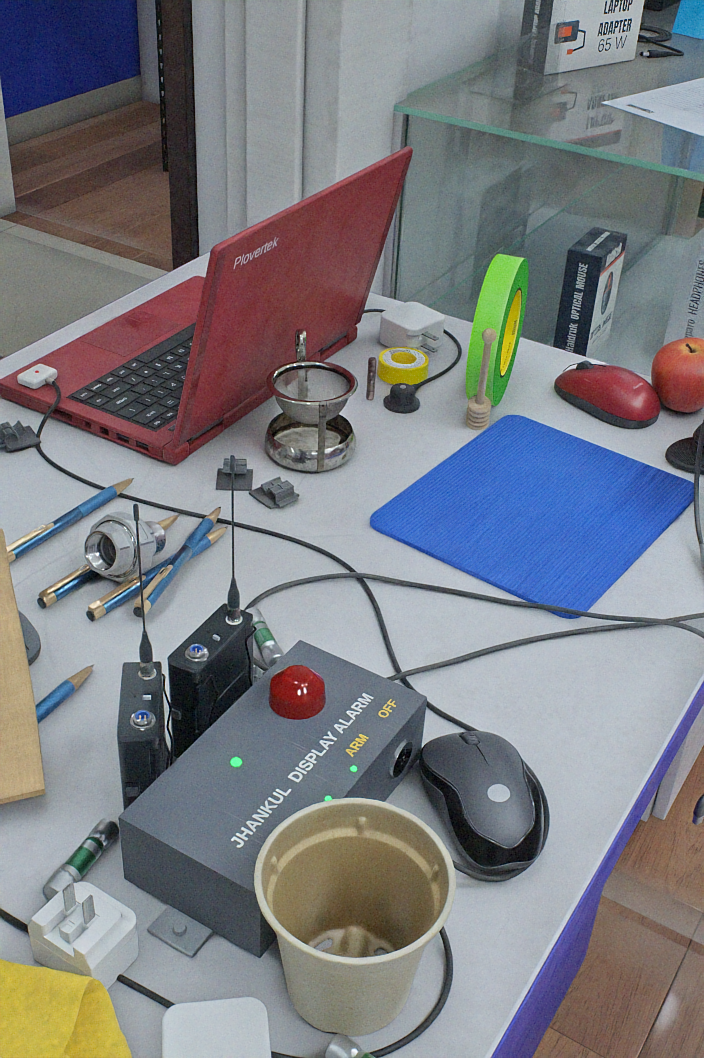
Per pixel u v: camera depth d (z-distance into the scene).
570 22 1.446
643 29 1.676
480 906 0.658
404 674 0.797
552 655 0.829
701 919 1.622
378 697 0.711
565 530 0.943
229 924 0.622
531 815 0.674
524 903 0.661
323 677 0.723
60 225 3.464
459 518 0.950
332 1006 0.571
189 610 0.850
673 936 1.598
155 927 0.635
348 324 1.163
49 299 3.069
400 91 1.345
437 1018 0.603
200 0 1.293
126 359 1.112
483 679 0.806
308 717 0.694
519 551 0.918
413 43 1.358
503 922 0.650
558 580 0.891
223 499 0.964
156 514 0.943
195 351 0.921
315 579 0.879
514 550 0.919
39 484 0.970
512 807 0.670
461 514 0.954
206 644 0.699
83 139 4.076
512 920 0.652
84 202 3.615
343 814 0.605
